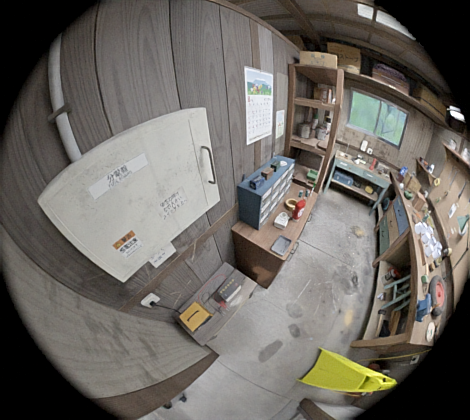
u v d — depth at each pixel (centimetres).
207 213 71.5
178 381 23.9
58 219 13.0
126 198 26.2
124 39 11.6
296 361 70.2
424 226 53.9
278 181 89.0
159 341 46.6
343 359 41.5
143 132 23.7
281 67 66.4
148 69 22.9
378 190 174.8
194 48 27.7
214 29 26.2
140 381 12.8
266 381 58.5
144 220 32.2
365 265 127.6
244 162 79.8
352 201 216.2
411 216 75.5
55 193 11.8
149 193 30.9
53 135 11.2
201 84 38.2
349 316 89.8
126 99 23.6
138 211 29.9
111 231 25.0
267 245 85.8
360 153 175.5
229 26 28.4
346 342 68.9
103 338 18.5
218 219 81.8
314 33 76.0
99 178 19.6
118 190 24.0
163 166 31.3
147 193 30.4
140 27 11.7
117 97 21.3
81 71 9.1
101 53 10.0
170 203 37.3
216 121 51.7
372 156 161.1
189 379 29.1
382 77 62.3
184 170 36.9
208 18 21.3
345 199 221.7
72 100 11.7
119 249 27.9
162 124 26.3
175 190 37.0
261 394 46.8
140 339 35.9
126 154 22.7
